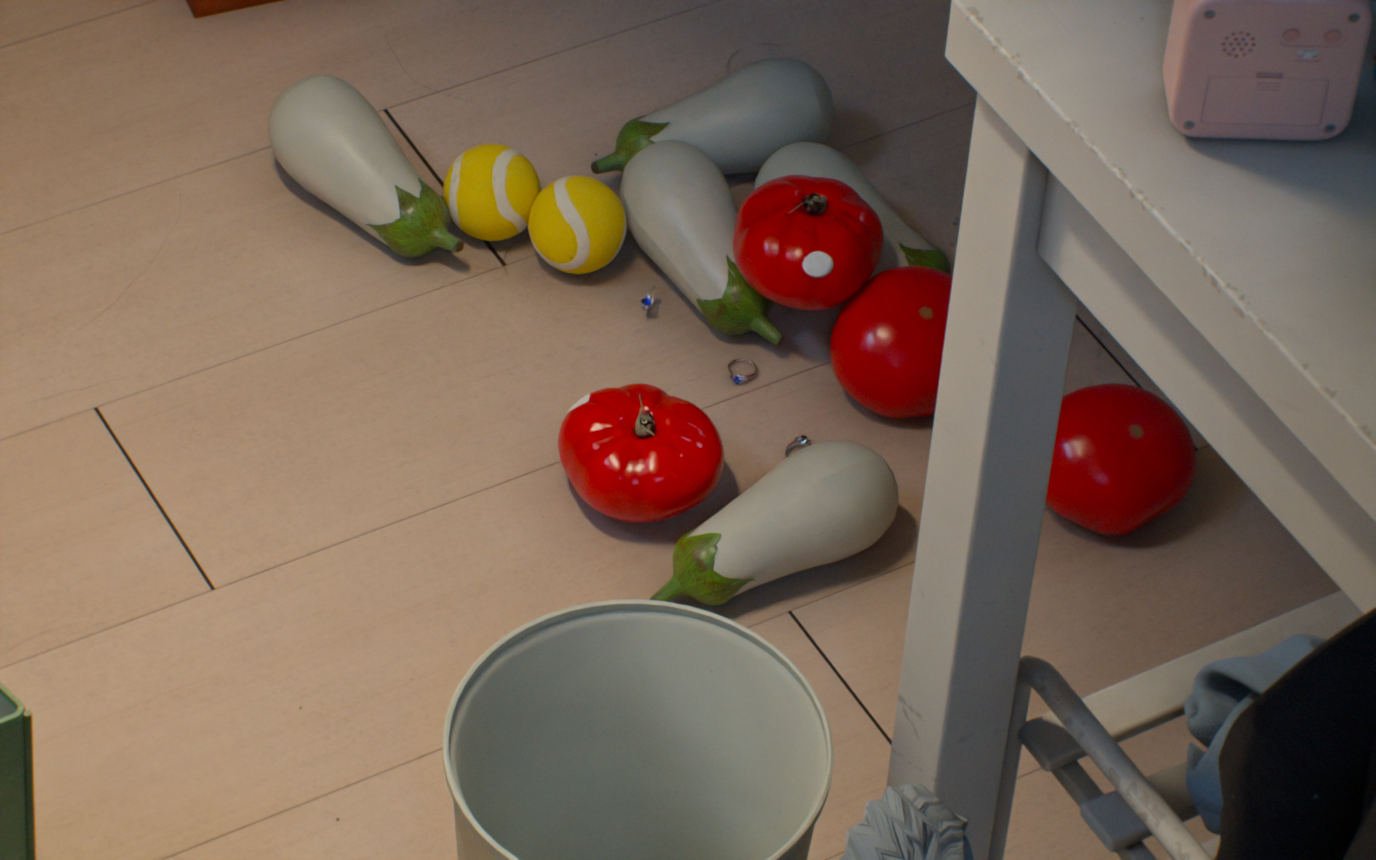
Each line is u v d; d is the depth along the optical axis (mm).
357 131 2794
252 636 2554
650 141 2833
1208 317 1735
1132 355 1857
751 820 2307
